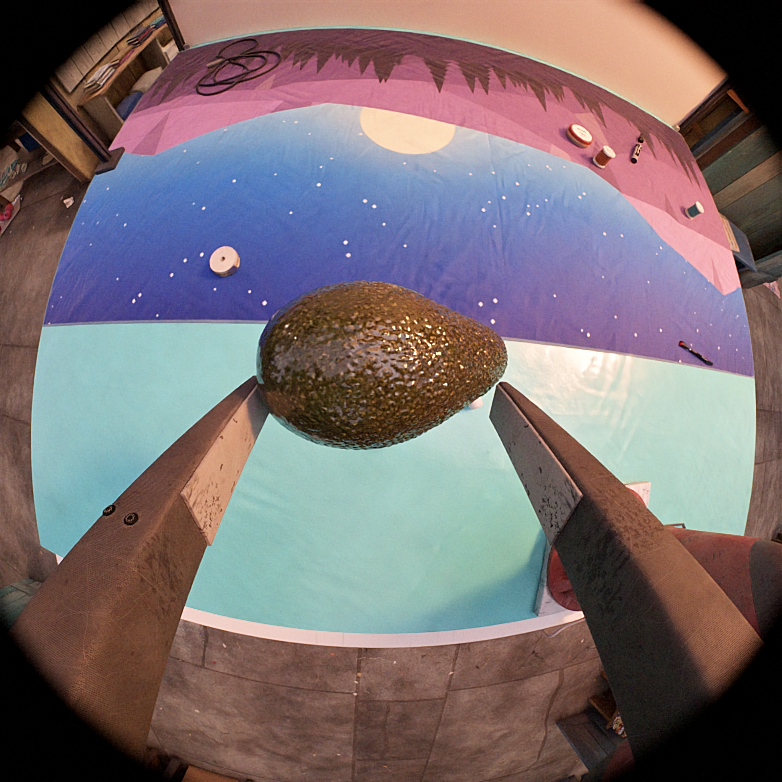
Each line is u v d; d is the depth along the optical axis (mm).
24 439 924
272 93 424
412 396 93
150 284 371
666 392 421
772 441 1309
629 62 406
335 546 359
